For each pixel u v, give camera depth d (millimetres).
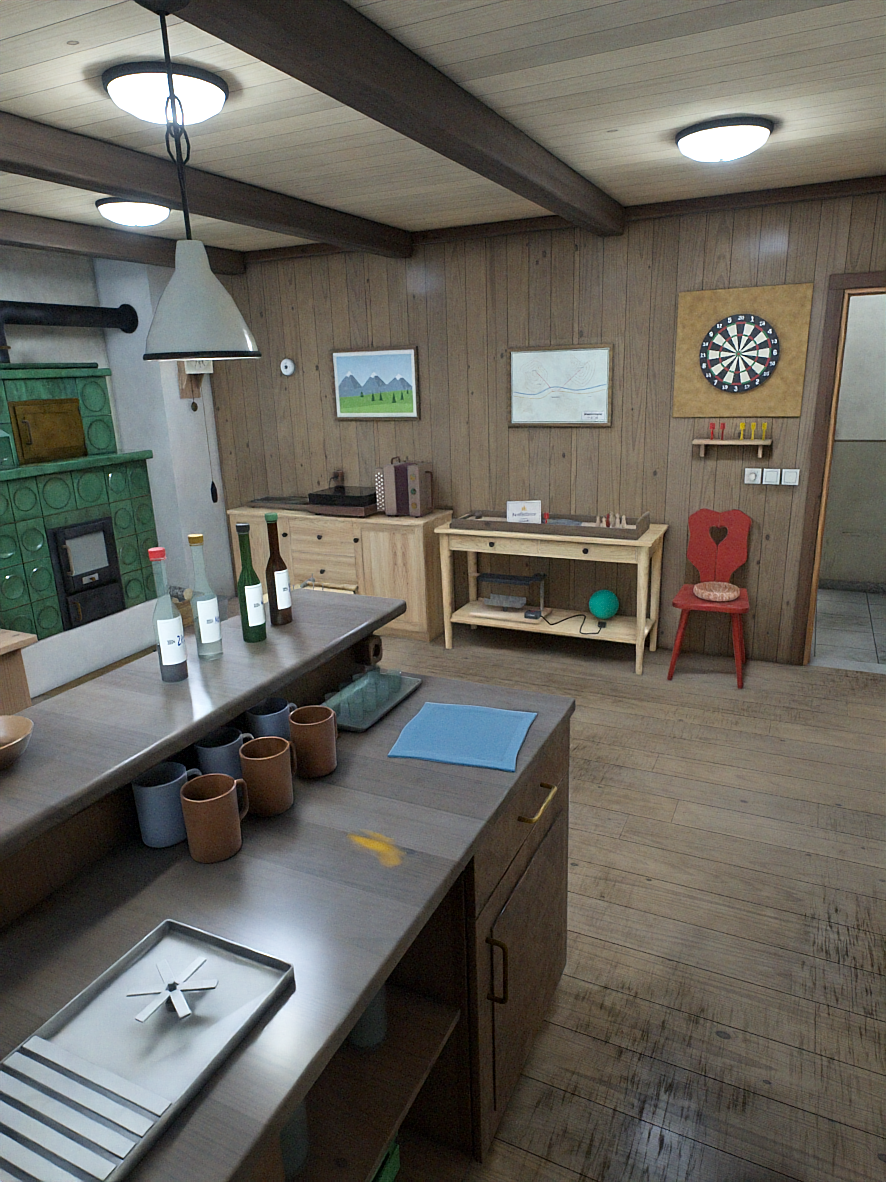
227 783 1375
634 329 4295
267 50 1626
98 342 5320
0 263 4647
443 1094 1627
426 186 3507
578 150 3001
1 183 3213
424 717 1848
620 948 2330
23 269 4781
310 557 5174
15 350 4783
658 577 4547
